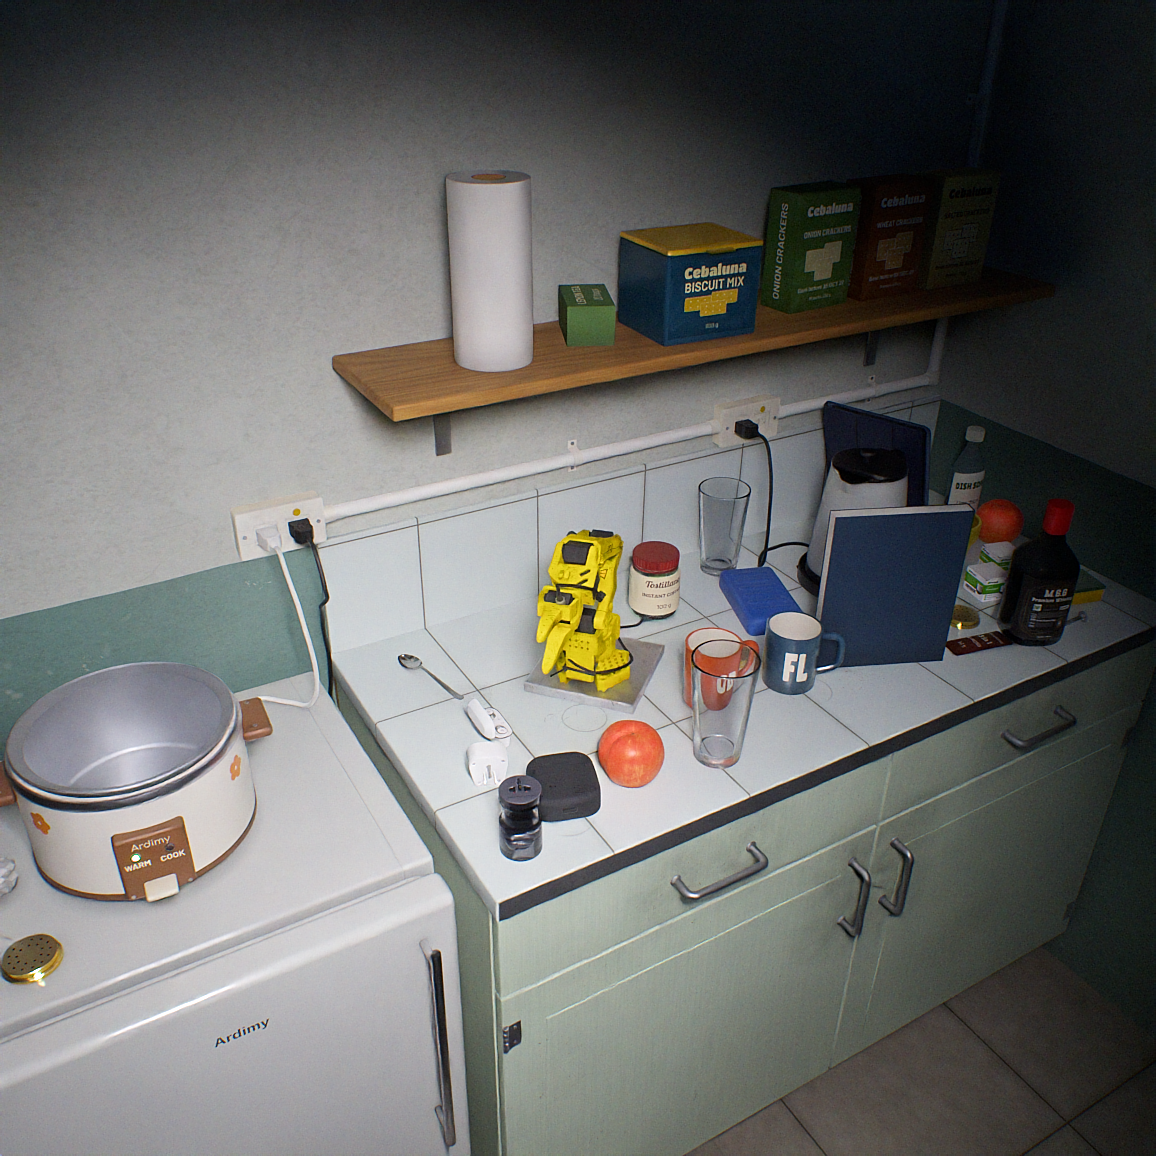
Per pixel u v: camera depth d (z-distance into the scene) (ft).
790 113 5.250
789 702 4.940
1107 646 5.392
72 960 3.629
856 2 5.162
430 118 4.374
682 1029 4.971
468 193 4.081
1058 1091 6.206
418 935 3.908
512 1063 4.425
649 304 4.752
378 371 4.415
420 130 4.375
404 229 4.523
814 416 6.264
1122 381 5.635
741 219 5.381
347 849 4.095
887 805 5.045
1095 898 6.640
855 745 4.673
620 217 5.025
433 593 5.385
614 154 4.866
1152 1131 5.999
